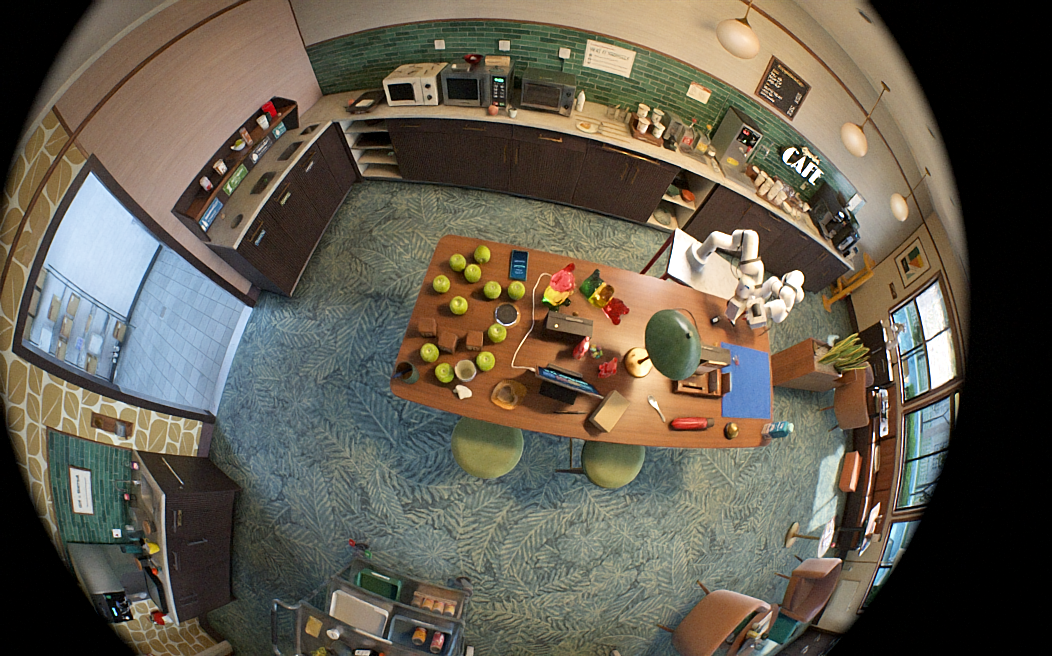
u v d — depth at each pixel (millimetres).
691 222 2144
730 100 1347
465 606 974
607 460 1110
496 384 1061
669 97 1634
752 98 1195
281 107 1774
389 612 828
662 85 1567
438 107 1925
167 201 1080
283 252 1986
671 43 1206
